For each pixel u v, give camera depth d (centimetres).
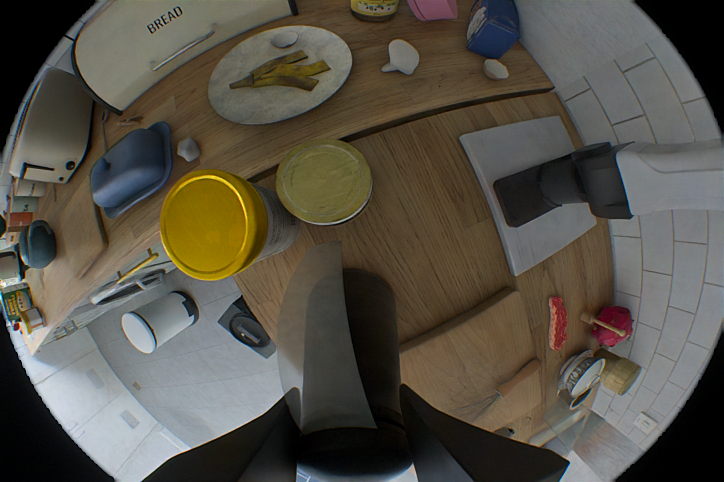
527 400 28.1
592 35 11.9
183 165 24.5
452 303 27.7
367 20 24.3
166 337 85.0
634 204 10.8
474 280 27.7
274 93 23.8
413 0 18.6
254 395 120.9
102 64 11.2
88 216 21.9
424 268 27.1
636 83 10.8
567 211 26.5
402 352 25.6
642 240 21.5
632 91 12.4
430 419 5.3
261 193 16.2
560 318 28.1
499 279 27.9
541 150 25.7
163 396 117.3
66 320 37.2
